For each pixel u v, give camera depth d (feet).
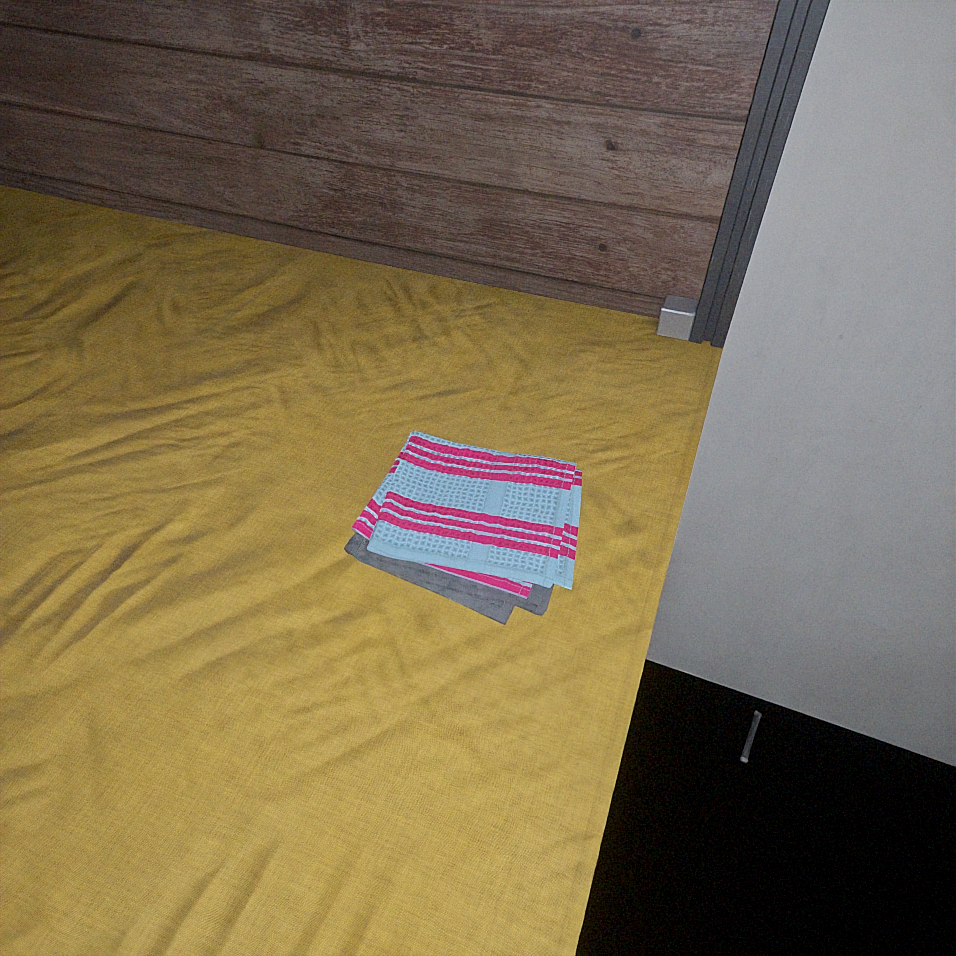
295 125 2.955
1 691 1.733
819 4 1.990
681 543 3.935
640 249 2.751
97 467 2.289
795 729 4.422
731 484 3.535
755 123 2.224
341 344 2.788
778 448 3.296
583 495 2.194
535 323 2.893
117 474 2.265
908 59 2.227
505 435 2.397
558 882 1.428
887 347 2.810
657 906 3.740
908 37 2.195
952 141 2.317
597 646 1.810
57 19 3.057
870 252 2.612
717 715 4.484
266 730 1.654
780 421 3.200
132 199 3.557
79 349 2.759
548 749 1.619
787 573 3.780
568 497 2.056
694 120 2.397
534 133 2.615
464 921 1.382
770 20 2.155
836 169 2.482
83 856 1.471
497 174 2.767
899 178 2.432
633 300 2.901
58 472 2.272
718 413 3.295
